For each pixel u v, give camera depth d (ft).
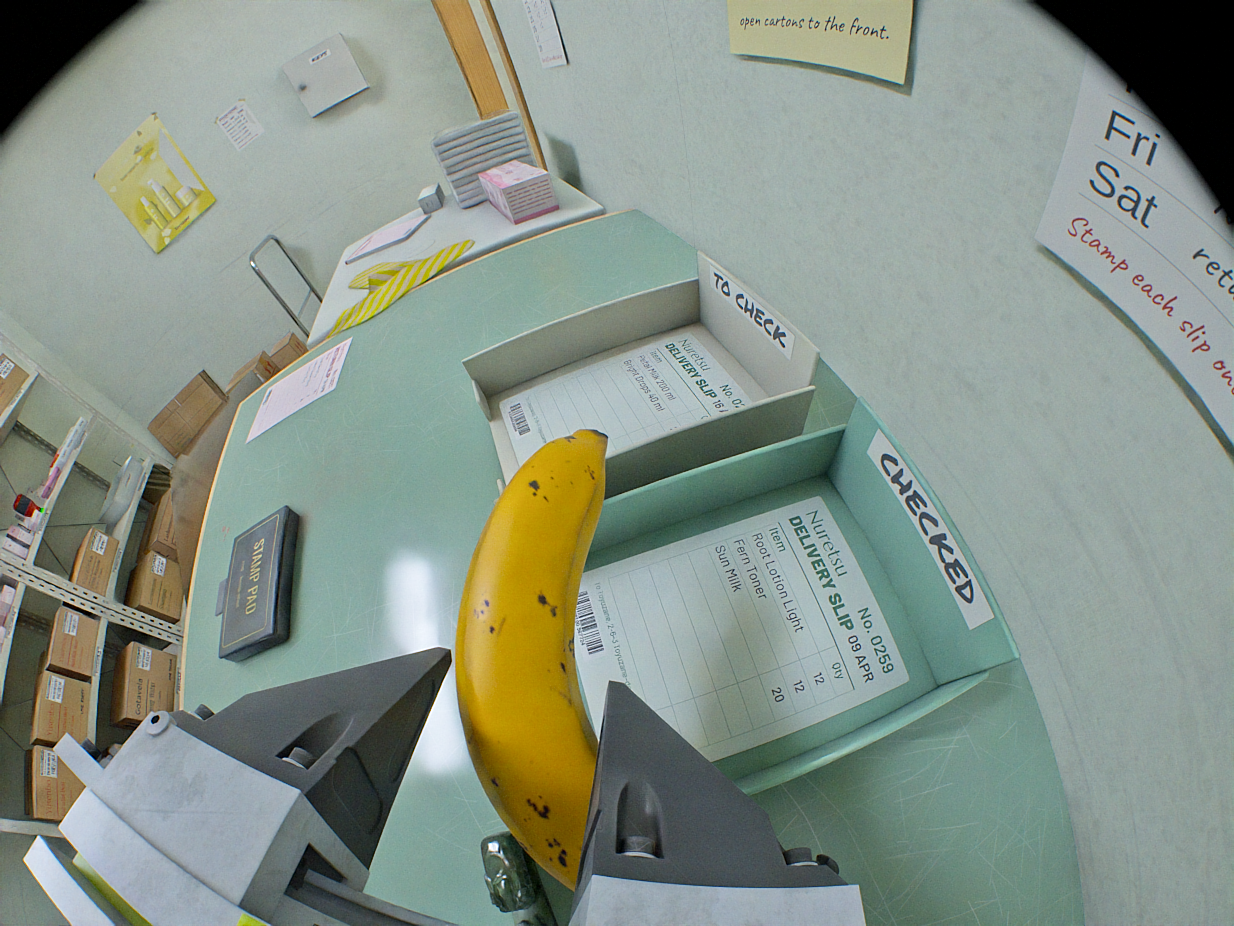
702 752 0.558
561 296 1.044
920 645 0.530
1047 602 0.426
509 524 0.349
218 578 0.988
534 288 1.096
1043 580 0.427
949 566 0.417
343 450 1.009
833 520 0.629
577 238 1.194
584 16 0.545
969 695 0.492
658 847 0.196
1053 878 0.329
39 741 1.967
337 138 2.952
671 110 0.677
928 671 0.514
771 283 0.843
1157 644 0.217
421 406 0.986
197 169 2.242
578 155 1.481
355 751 0.223
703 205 0.892
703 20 0.325
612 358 0.870
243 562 0.882
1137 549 0.236
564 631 0.342
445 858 0.592
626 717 0.310
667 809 0.215
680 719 0.582
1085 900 0.295
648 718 0.313
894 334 0.561
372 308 1.343
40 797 1.687
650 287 0.978
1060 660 0.412
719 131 0.603
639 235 1.122
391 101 2.750
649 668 0.618
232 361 5.308
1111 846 0.267
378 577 0.816
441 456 0.895
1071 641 0.384
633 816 0.219
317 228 4.082
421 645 0.736
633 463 0.650
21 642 2.397
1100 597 0.314
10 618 1.825
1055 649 0.421
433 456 0.902
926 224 0.349
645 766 0.253
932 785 0.466
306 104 2.194
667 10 0.351
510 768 0.306
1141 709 0.244
